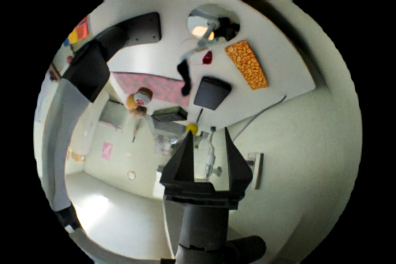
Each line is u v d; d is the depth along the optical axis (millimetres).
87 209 588
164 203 403
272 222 153
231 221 289
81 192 837
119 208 1261
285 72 127
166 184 103
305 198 106
